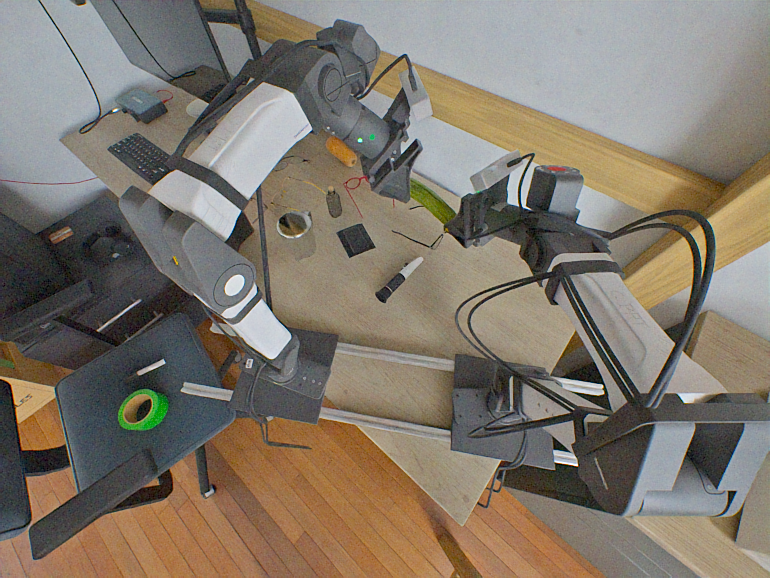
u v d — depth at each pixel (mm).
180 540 1136
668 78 508
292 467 1243
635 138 592
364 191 974
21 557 1121
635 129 583
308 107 329
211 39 710
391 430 614
